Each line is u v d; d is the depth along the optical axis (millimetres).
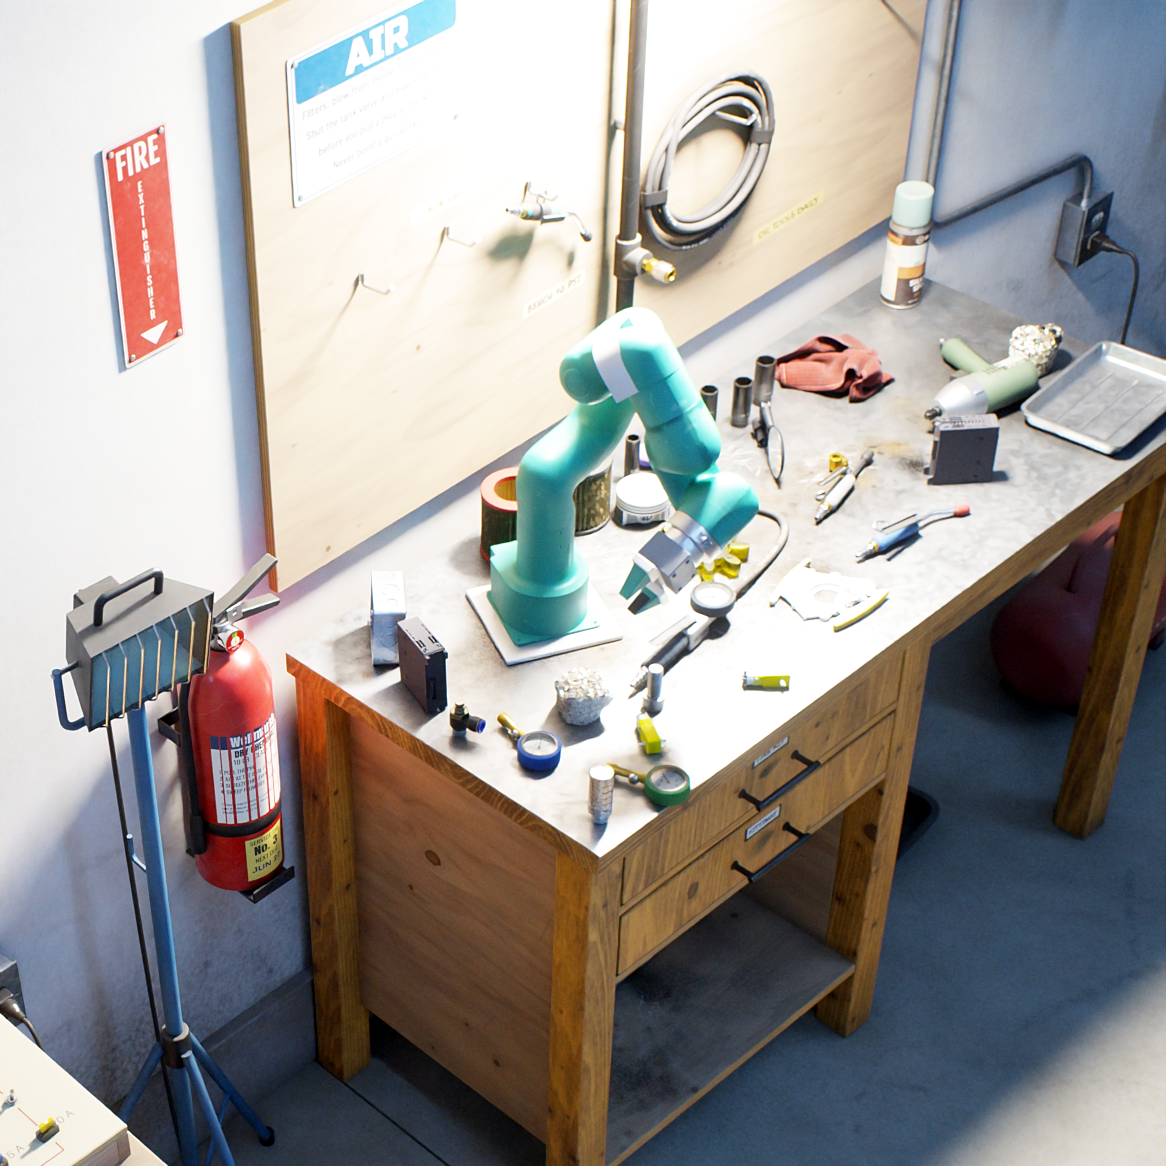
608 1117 3695
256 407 3217
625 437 3638
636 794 3177
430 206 3219
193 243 2993
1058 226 4406
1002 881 4213
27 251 2823
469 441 3528
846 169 3826
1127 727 4464
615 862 3139
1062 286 4528
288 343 3168
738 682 3319
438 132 3158
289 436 3260
